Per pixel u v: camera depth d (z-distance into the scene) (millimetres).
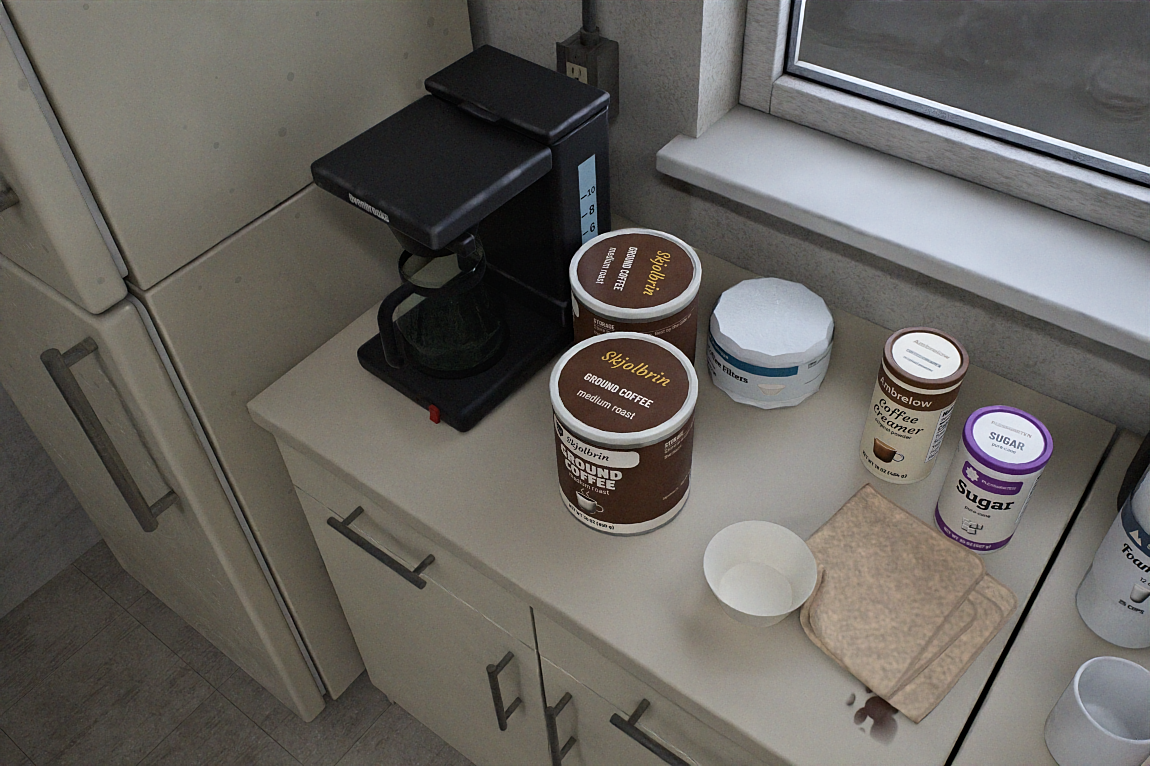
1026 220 1206
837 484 1165
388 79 1351
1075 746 892
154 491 1490
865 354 1311
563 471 1107
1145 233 1162
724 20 1282
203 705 1968
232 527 1476
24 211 1060
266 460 1474
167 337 1233
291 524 1586
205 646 2058
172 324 1229
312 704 1864
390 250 1502
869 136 1313
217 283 1260
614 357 1084
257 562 1561
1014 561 1083
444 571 1267
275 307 1359
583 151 1151
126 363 1199
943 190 1254
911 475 1148
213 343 1296
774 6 1284
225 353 1320
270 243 1303
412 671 1645
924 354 1069
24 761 1903
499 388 1244
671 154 1334
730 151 1333
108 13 1001
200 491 1390
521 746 1518
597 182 1203
